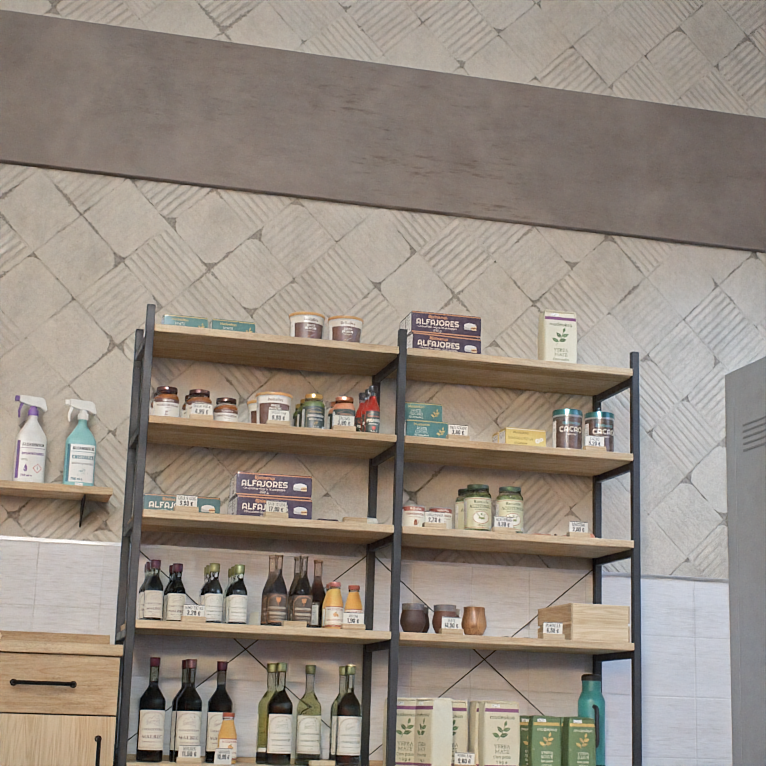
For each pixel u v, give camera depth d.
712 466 5.385
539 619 5.043
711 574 5.299
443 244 5.292
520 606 5.095
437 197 5.284
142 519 4.551
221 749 4.468
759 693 5.037
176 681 4.753
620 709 5.112
